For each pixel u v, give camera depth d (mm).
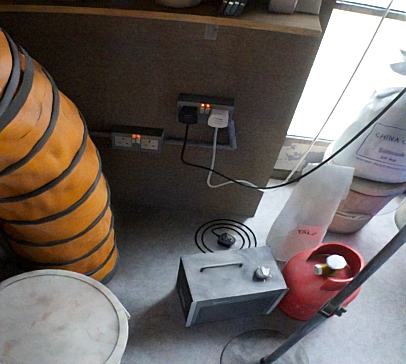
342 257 1295
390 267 1667
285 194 1873
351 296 1319
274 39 1066
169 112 1319
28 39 1112
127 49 1128
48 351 948
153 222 1720
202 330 1442
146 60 1156
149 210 1757
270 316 1495
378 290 1594
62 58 1165
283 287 1287
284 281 1301
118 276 1550
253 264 1332
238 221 1758
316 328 1476
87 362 941
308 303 1313
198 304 1260
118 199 1748
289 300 1370
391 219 1830
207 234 1704
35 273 1076
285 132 1351
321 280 1319
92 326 1002
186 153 1476
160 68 1177
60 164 826
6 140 674
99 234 1125
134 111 1326
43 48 1137
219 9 796
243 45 1090
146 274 1566
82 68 1193
